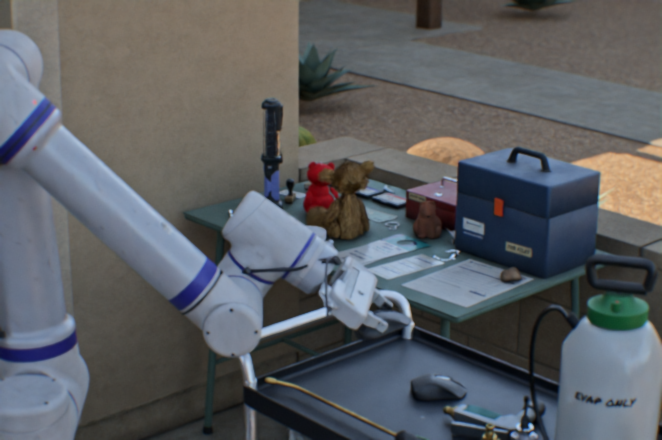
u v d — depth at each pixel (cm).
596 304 218.0
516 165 356.3
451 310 325.7
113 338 398.0
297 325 262.1
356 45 1028.5
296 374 258.8
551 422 239.7
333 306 230.3
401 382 256.0
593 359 214.9
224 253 419.9
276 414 243.2
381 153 450.8
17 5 347.6
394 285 341.6
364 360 265.7
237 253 237.3
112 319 396.0
